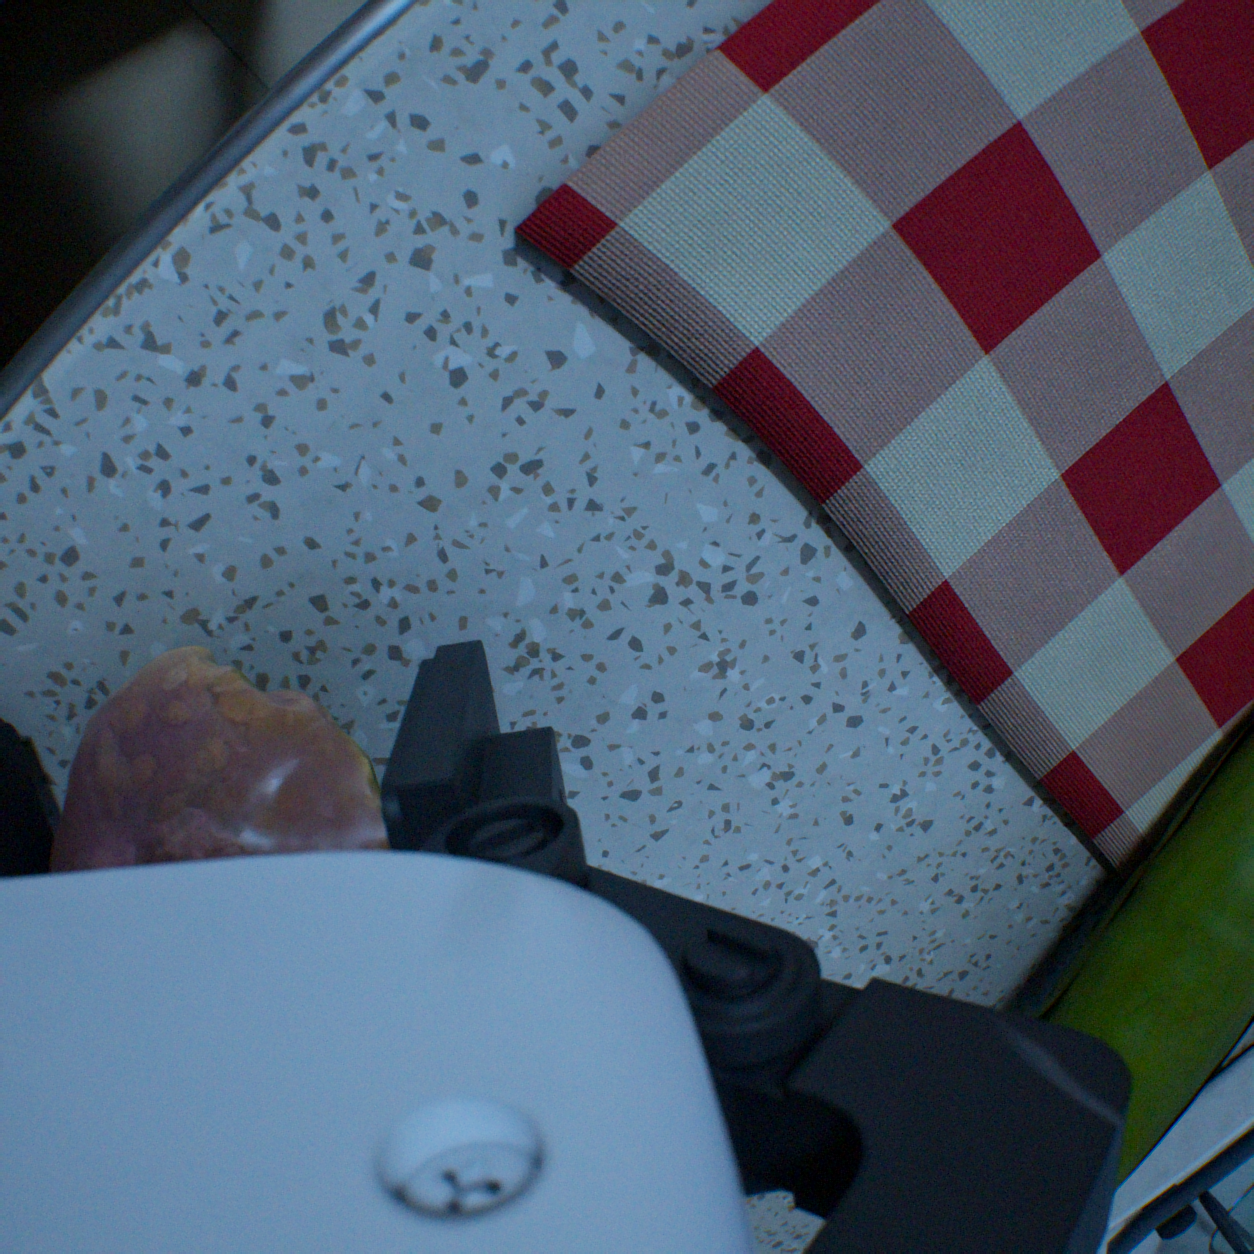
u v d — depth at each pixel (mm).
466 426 121
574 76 107
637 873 157
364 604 128
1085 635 154
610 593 135
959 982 188
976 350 129
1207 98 120
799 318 122
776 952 69
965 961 185
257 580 123
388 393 118
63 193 774
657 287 116
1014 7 110
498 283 115
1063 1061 58
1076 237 125
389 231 110
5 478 110
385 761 138
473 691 107
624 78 108
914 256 121
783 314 121
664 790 151
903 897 173
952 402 131
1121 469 142
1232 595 158
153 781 105
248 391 113
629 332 121
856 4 106
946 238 121
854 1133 56
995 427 134
